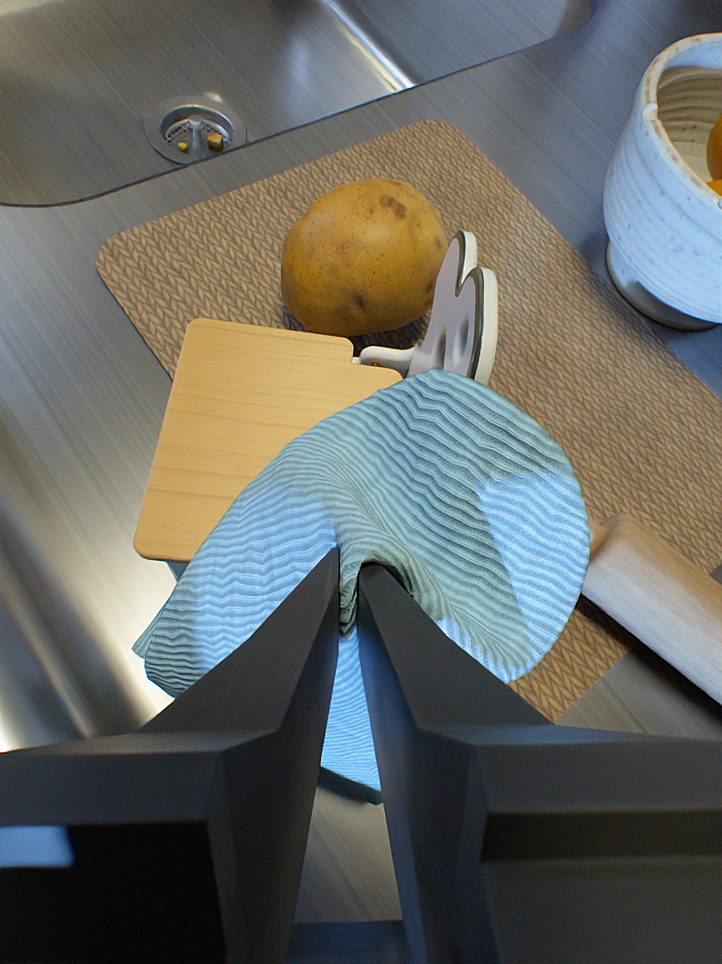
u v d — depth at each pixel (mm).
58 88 655
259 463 206
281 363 223
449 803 58
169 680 194
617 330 360
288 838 79
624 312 366
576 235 392
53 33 684
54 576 253
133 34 707
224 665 82
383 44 747
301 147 380
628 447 327
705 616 250
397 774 85
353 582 110
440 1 652
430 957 71
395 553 113
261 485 163
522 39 598
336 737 167
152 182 348
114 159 630
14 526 256
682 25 514
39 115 635
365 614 104
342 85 735
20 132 621
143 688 244
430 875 69
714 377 364
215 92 698
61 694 195
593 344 352
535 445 129
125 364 299
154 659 192
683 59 325
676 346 368
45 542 259
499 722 71
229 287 323
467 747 52
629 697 277
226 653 164
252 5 765
